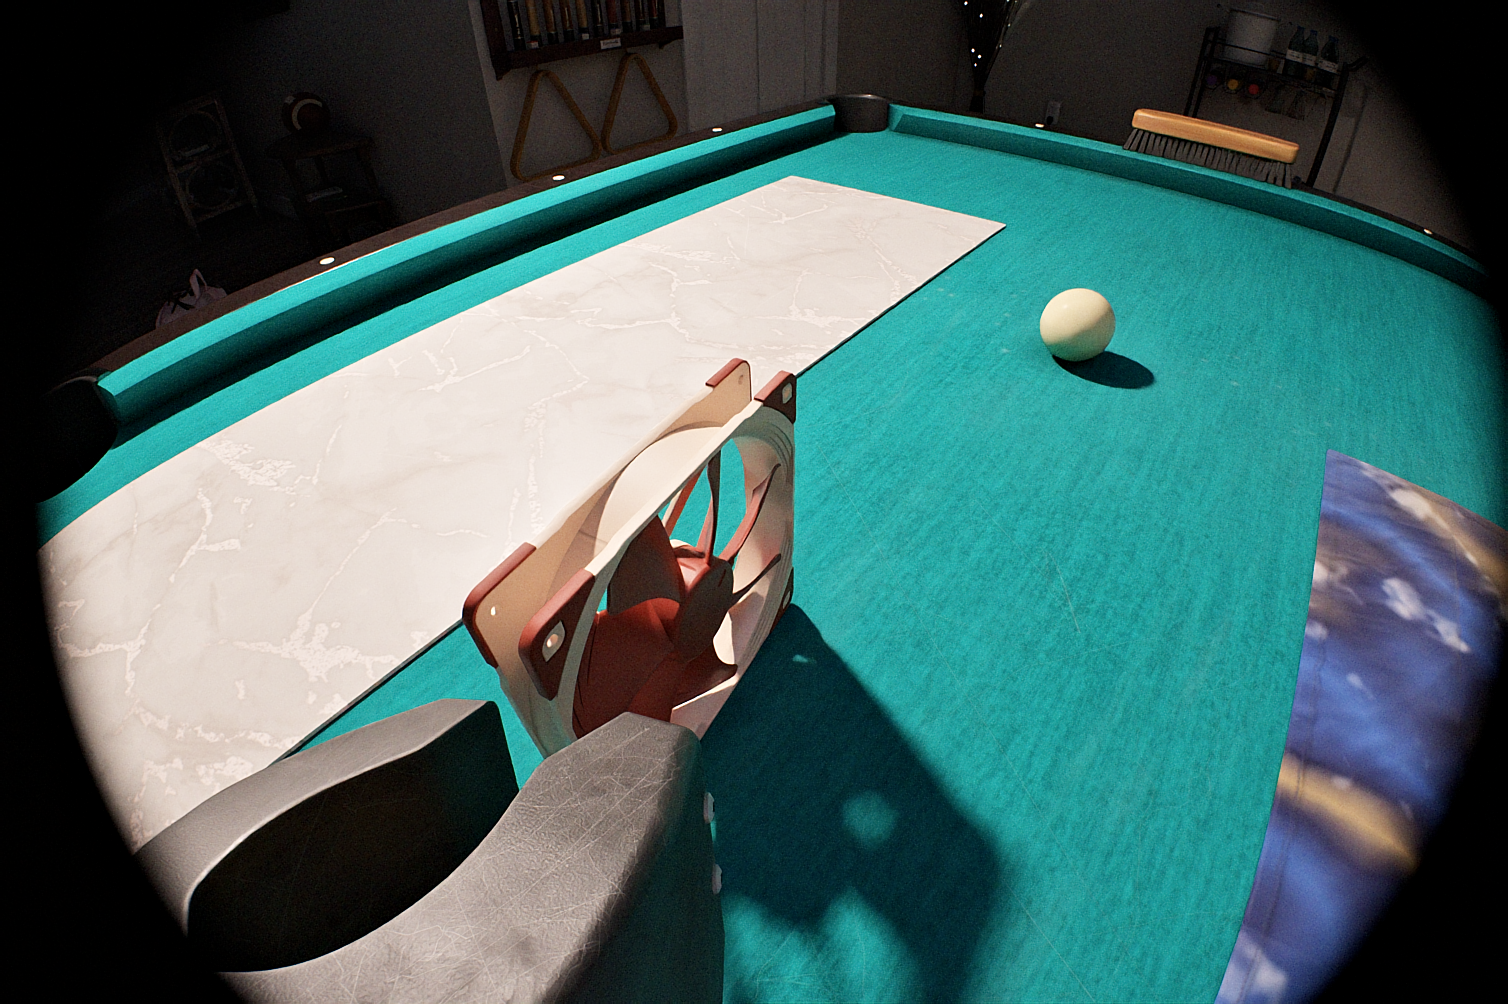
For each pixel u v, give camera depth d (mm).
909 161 939
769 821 249
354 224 2341
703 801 120
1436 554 345
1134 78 3096
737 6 2187
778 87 2542
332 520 373
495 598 163
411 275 611
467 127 1775
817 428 442
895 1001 202
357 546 357
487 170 1832
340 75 2069
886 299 583
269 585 334
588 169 786
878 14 2821
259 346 524
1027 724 279
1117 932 214
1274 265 675
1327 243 745
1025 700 288
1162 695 287
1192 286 622
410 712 126
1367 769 251
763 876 234
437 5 1556
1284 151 763
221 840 79
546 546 174
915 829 246
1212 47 2734
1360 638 304
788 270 632
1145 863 232
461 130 1802
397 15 1682
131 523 370
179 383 479
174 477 405
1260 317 575
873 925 220
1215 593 331
